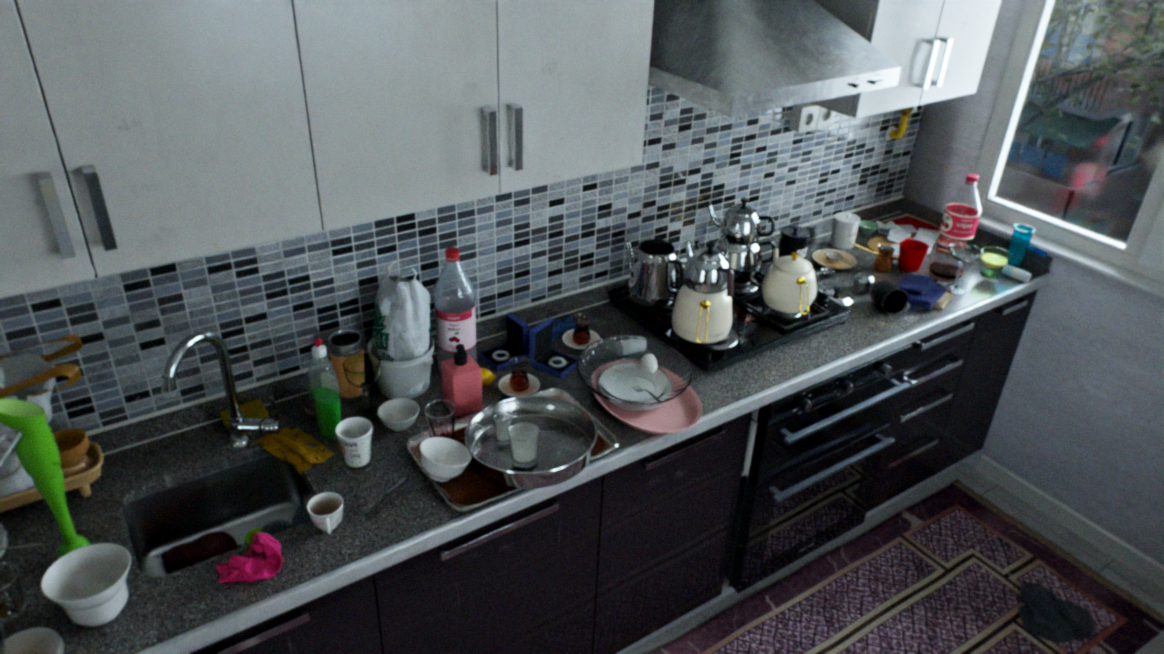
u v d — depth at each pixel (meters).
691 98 2.068
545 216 2.403
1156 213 2.655
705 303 2.264
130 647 1.516
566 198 2.418
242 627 1.595
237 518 2.054
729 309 2.312
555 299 2.554
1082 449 3.021
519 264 2.426
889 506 3.205
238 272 1.968
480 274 2.364
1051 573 2.939
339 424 1.899
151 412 1.999
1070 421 3.031
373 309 2.217
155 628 1.552
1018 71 2.897
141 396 1.968
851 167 3.104
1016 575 2.924
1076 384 2.977
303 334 2.134
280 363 2.133
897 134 3.109
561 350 2.407
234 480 2.007
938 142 3.181
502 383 2.233
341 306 2.160
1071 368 2.977
